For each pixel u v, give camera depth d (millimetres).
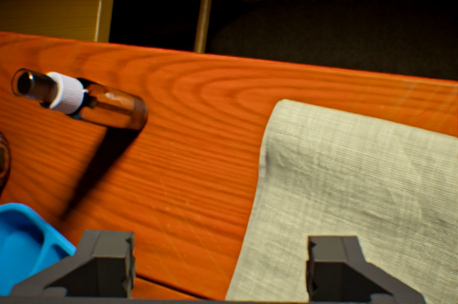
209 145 447
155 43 1440
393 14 1181
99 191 489
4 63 560
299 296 395
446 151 358
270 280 405
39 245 506
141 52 487
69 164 507
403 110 384
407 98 384
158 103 473
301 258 397
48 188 514
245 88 439
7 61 558
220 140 443
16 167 535
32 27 988
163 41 1430
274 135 400
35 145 528
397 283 171
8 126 546
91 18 931
